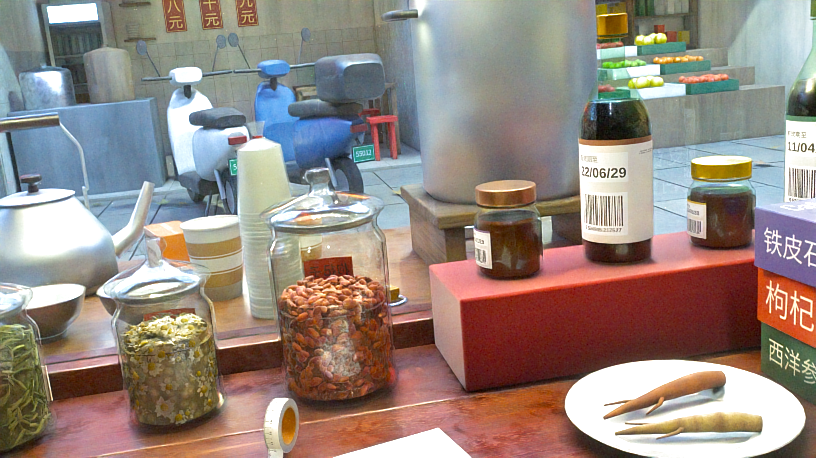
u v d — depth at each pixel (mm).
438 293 905
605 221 863
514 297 816
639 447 665
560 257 926
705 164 886
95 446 782
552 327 830
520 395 814
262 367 943
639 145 843
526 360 833
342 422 788
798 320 740
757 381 756
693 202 905
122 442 786
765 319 789
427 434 749
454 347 857
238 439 771
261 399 857
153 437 791
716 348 872
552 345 835
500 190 837
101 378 910
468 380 825
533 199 848
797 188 919
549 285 828
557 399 798
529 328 826
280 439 719
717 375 760
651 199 869
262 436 773
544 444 713
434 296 930
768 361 807
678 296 851
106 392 915
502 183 876
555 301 825
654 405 757
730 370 782
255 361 940
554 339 834
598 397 764
